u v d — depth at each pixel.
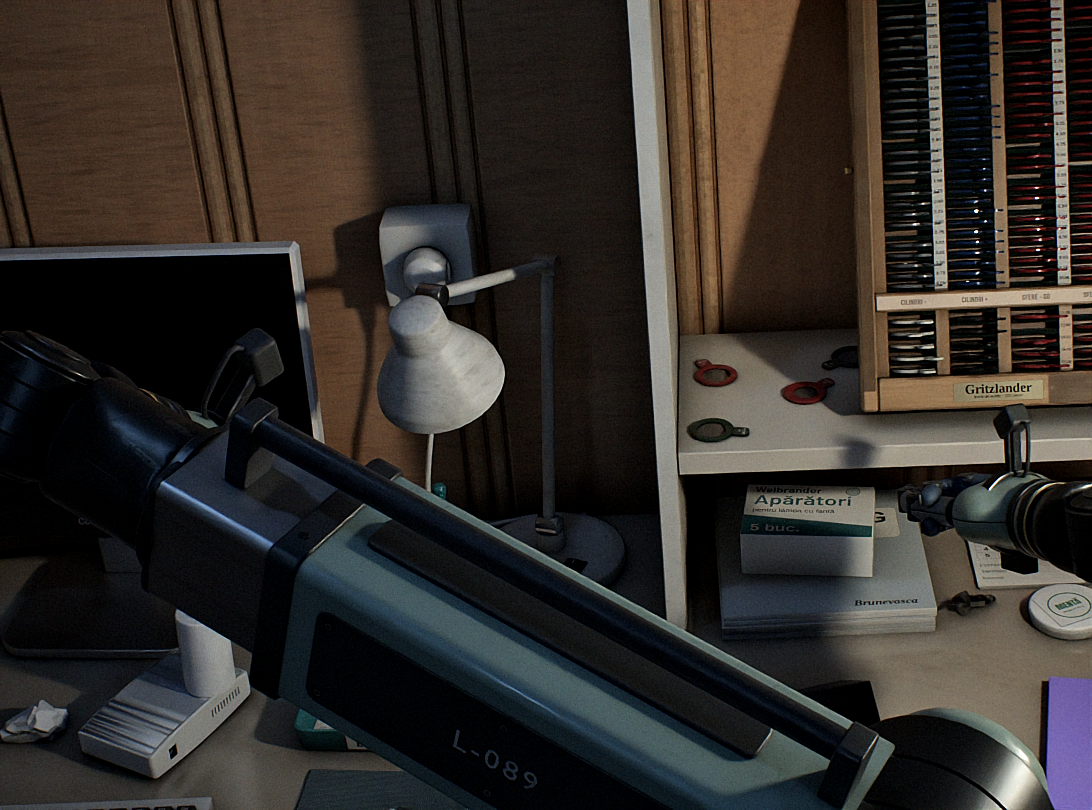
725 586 1.840
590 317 1.908
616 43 1.771
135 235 1.894
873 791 0.824
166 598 0.933
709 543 1.946
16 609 1.942
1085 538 1.395
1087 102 1.670
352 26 1.778
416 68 1.795
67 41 1.801
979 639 1.779
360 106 1.815
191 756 1.724
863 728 0.811
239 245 1.748
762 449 1.706
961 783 0.826
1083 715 1.660
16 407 0.945
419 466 2.003
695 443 1.724
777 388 1.795
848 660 1.768
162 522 0.908
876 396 1.710
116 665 1.849
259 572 0.890
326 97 1.813
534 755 0.842
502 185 1.846
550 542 1.909
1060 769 1.604
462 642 0.848
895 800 0.816
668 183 1.787
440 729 0.865
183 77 1.815
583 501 2.011
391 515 0.871
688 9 1.753
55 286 1.772
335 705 0.893
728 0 1.746
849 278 1.871
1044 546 1.449
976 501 1.515
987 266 1.706
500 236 1.872
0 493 1.870
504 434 1.982
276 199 1.867
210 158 1.850
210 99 1.824
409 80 1.800
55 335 1.793
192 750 1.731
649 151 1.573
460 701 0.849
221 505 0.896
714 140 1.815
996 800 0.827
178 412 1.042
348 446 1.996
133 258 1.752
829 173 1.820
